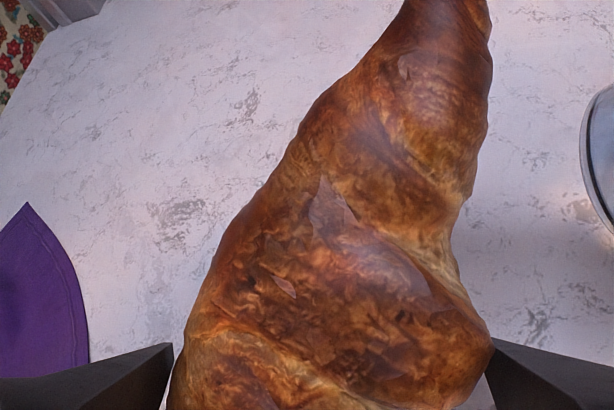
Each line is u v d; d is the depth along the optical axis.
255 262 0.107
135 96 0.356
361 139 0.103
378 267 0.098
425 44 0.102
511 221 0.195
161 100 0.340
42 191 0.340
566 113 0.210
